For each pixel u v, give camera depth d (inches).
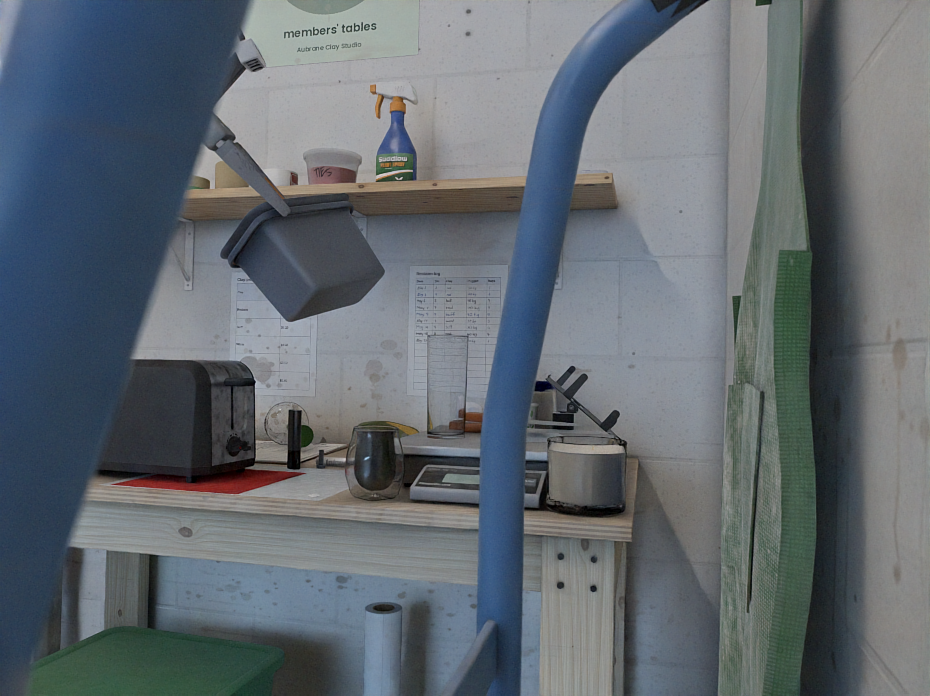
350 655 63.69
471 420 50.38
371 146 64.31
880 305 18.95
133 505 43.32
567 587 35.63
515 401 15.39
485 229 61.68
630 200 58.87
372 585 63.36
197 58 3.27
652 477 57.97
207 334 67.76
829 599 23.66
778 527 21.60
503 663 15.45
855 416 21.05
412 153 57.83
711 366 57.10
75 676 50.88
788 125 24.12
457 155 62.41
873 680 19.02
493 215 61.54
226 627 66.61
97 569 70.02
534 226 14.67
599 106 59.63
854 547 20.94
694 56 57.94
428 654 62.02
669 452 57.71
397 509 36.58
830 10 24.81
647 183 58.58
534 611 59.96
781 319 20.54
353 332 64.31
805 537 19.74
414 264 63.11
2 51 2.98
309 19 65.96
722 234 57.13
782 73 25.03
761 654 22.02
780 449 20.24
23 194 2.87
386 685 55.81
